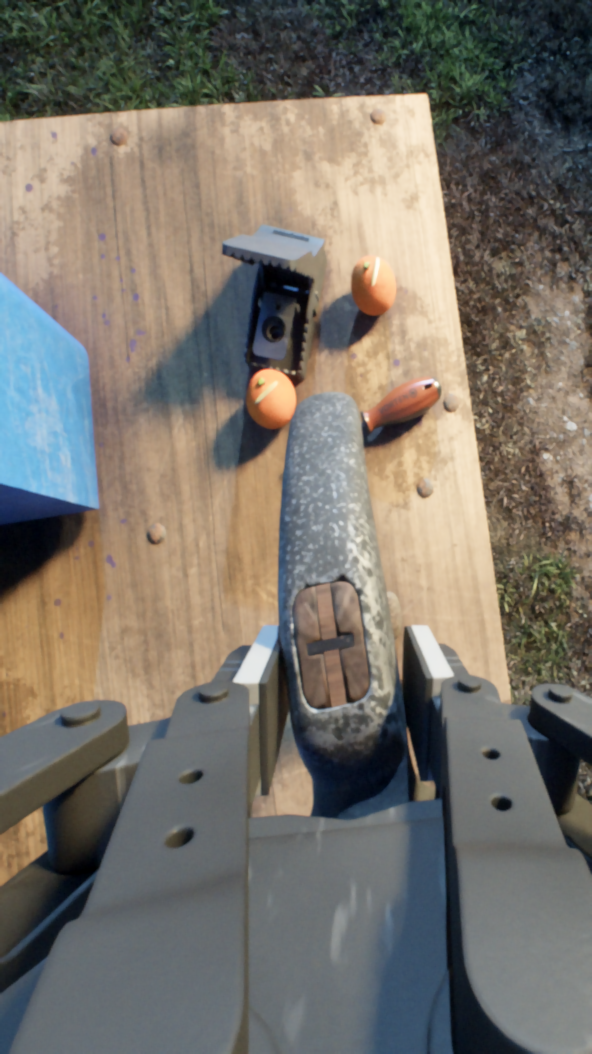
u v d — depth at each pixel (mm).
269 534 366
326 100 398
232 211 380
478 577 385
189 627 353
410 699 112
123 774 63
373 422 365
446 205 1013
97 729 61
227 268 376
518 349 1014
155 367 363
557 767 81
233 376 371
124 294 364
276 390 338
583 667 978
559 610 979
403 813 55
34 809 52
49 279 357
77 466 312
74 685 339
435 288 398
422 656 103
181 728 64
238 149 385
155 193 373
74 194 364
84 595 344
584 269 1042
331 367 382
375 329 389
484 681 90
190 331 369
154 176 374
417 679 102
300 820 52
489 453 989
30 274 355
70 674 339
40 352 286
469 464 391
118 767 62
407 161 404
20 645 336
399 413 365
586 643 988
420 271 398
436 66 1043
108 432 355
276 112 391
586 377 1029
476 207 1021
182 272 371
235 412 369
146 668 346
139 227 369
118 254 365
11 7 920
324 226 390
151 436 359
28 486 264
